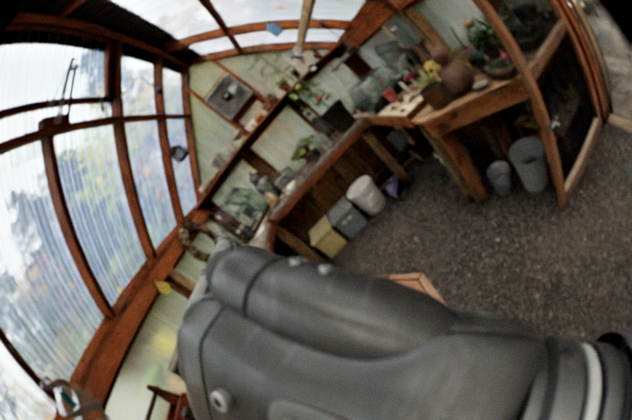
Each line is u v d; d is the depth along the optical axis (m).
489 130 1.144
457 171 1.275
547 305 0.656
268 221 2.122
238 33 1.304
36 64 0.257
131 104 1.178
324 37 1.763
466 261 1.206
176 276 1.509
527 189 1.002
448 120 0.904
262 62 1.915
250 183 2.289
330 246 2.402
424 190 1.915
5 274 0.304
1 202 0.283
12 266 0.348
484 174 1.405
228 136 2.242
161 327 1.197
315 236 2.423
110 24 0.604
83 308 0.774
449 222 1.486
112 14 0.522
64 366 0.528
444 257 1.367
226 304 0.057
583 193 0.639
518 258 0.914
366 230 2.290
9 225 0.337
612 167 0.433
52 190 0.575
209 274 0.063
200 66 1.841
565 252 0.669
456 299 1.123
